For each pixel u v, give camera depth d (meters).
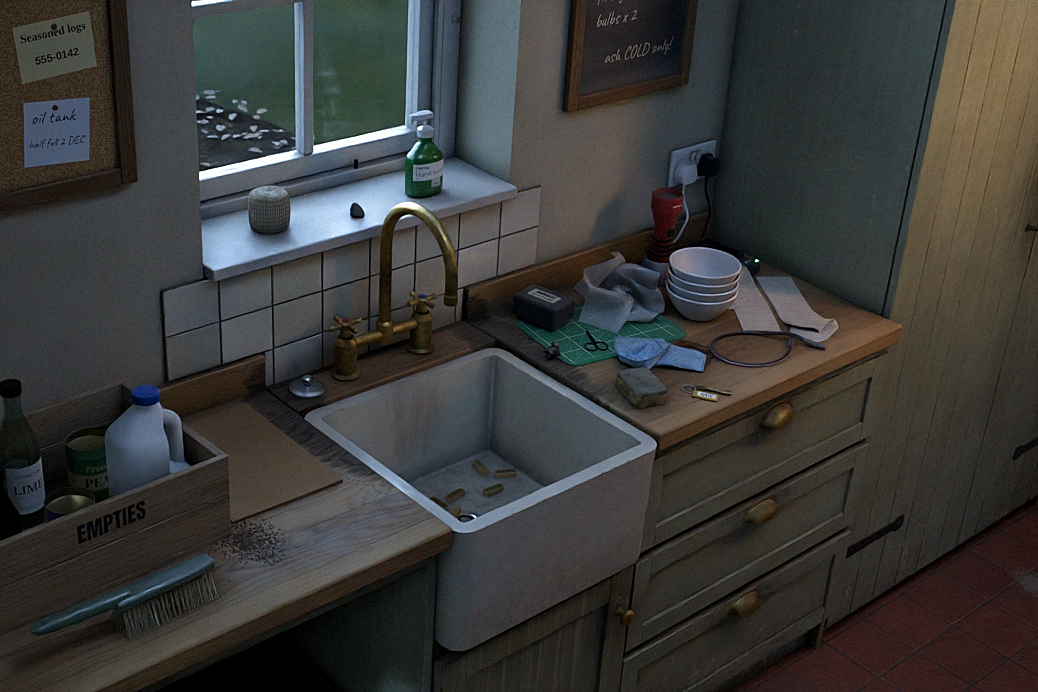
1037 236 3.444
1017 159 3.222
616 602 2.800
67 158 2.239
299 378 2.735
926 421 3.441
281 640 2.893
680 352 2.883
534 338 2.926
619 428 2.670
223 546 2.260
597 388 2.770
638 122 3.123
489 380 2.912
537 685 2.745
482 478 2.902
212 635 2.077
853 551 3.451
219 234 2.619
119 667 2.004
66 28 2.153
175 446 2.225
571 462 2.800
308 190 2.813
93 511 2.074
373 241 2.736
